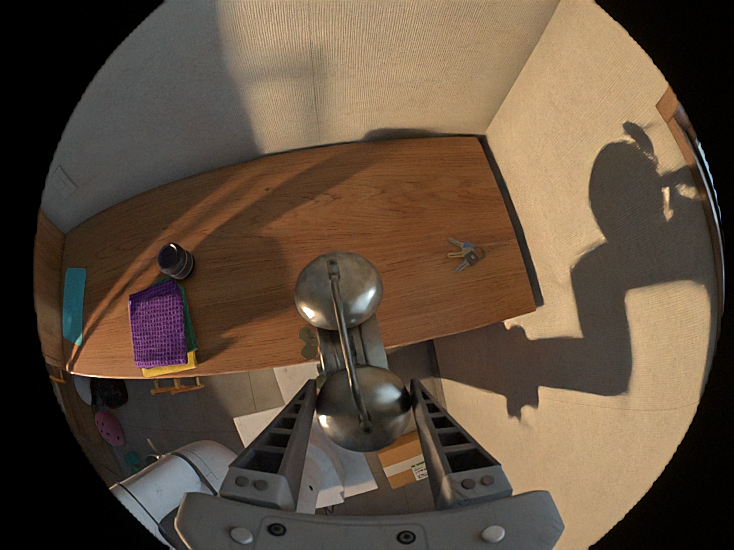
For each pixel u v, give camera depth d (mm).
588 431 353
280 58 307
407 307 451
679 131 120
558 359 448
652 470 148
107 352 367
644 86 152
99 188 379
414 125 514
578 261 378
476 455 87
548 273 457
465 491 67
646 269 247
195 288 423
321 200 483
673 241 194
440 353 1160
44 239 267
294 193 482
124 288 404
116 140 302
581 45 224
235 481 65
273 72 327
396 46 326
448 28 297
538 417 512
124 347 378
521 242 525
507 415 649
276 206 473
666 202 194
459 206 506
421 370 1298
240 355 406
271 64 312
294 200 478
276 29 256
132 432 1015
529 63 352
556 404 452
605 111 248
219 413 1145
